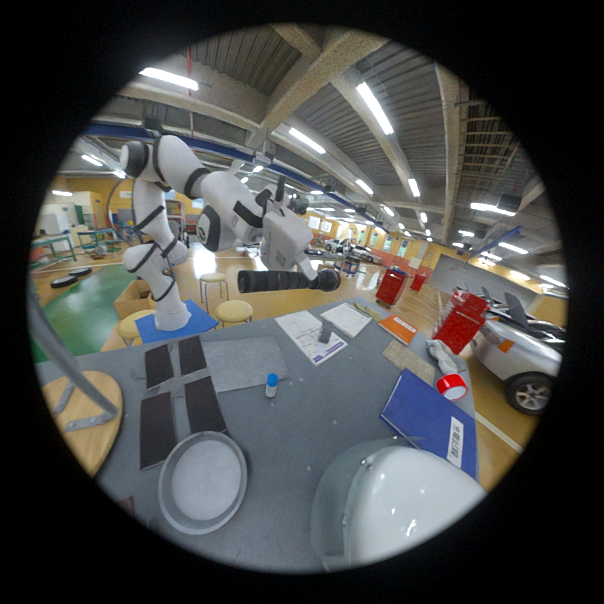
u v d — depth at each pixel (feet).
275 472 0.578
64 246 6.964
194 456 0.519
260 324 1.881
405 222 29.831
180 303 1.781
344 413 0.998
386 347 1.904
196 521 0.259
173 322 1.685
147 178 0.832
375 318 2.682
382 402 1.107
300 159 16.921
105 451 0.310
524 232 6.153
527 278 13.153
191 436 0.567
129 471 0.321
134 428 0.511
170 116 6.819
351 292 11.105
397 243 38.066
